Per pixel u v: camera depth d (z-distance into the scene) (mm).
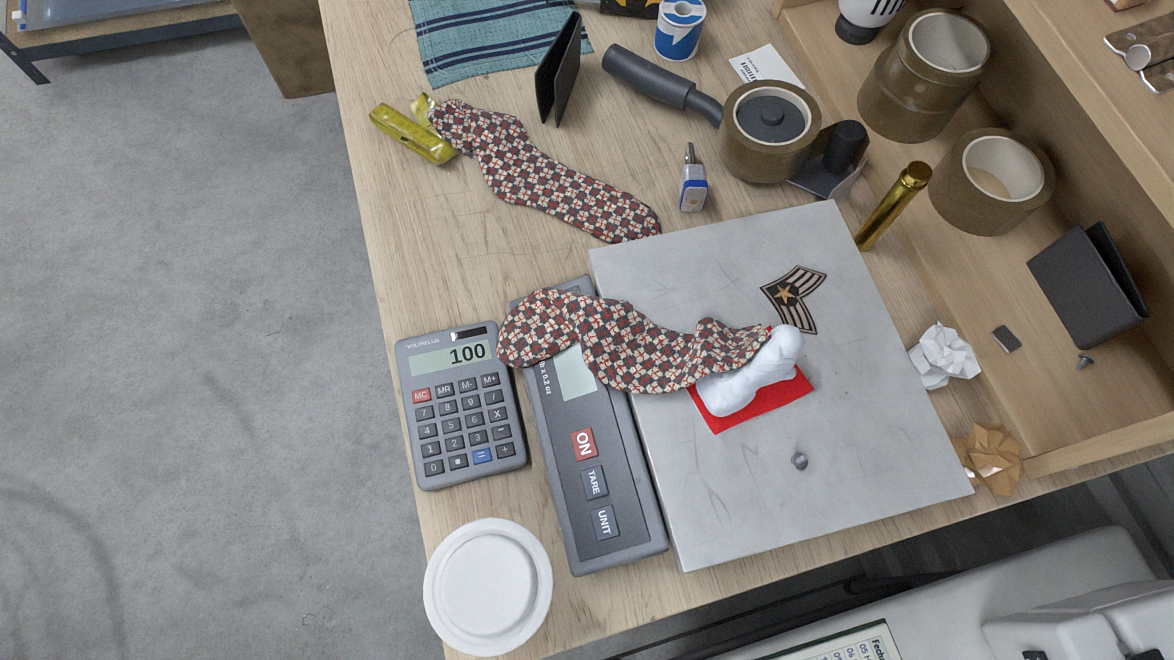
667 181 736
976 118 764
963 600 724
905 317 679
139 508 1439
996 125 760
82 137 1815
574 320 581
